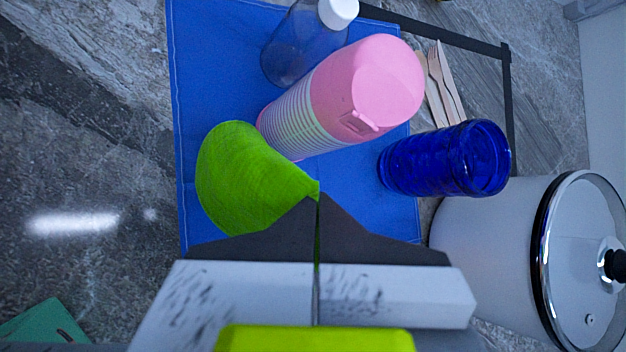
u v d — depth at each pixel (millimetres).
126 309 279
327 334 54
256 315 70
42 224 257
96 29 285
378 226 413
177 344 64
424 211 454
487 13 560
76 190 269
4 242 246
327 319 78
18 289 247
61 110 268
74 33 277
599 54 679
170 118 307
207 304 72
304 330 54
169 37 312
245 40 348
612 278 320
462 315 76
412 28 470
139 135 294
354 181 401
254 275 80
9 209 248
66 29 274
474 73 530
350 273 81
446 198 448
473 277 372
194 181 312
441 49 493
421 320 77
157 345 64
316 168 377
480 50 542
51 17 270
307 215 116
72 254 265
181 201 306
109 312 273
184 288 76
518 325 350
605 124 669
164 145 303
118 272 279
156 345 64
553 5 671
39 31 266
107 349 78
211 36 331
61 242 262
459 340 76
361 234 101
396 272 81
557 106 648
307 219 112
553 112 639
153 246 293
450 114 487
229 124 268
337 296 74
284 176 155
